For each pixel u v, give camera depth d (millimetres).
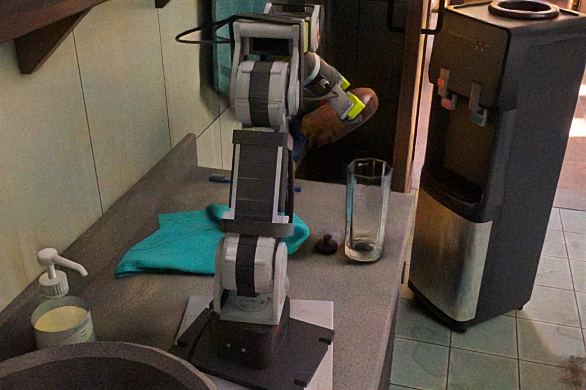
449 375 1828
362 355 814
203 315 852
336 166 2863
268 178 747
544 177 1812
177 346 800
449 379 1814
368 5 2490
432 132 1890
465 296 1899
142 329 855
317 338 814
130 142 1040
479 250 1821
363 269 979
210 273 960
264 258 716
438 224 1899
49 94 816
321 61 1009
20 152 776
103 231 959
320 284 945
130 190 1049
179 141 1228
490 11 1673
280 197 746
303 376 756
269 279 724
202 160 1357
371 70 2611
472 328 2006
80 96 884
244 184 750
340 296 920
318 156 2571
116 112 984
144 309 891
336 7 2521
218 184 1219
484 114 1666
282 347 796
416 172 2948
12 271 791
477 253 1824
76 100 876
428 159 1934
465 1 6191
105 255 974
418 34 1489
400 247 1033
